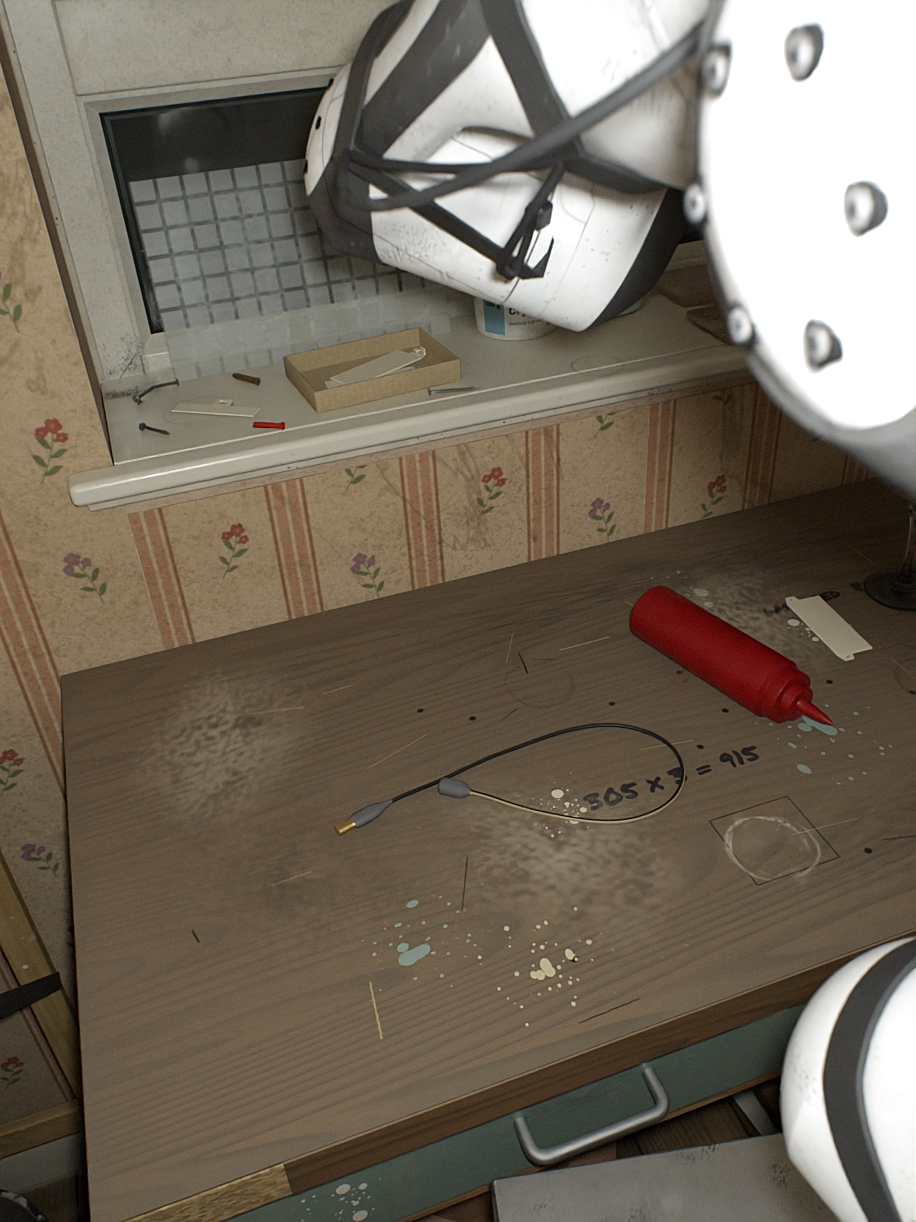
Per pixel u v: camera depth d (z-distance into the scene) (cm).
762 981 68.7
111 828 83.4
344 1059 65.9
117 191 99.5
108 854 81.1
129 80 93.9
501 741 89.1
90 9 90.1
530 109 32.7
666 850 78.2
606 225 48.2
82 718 94.8
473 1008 68.3
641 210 48.2
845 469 121.2
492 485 106.0
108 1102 64.4
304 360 105.0
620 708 91.7
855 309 13.5
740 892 74.7
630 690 93.6
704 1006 67.5
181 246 102.4
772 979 68.8
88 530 94.0
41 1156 137.5
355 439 94.6
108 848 81.6
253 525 99.3
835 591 104.2
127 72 93.5
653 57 27.6
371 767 87.4
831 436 16.2
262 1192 61.7
